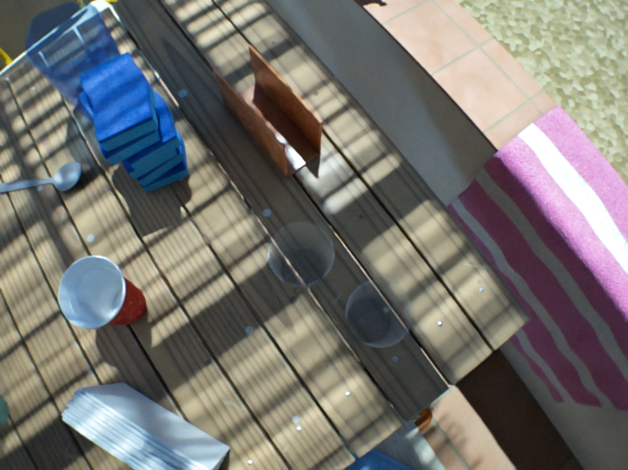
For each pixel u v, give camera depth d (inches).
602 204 27.36
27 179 24.17
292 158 23.96
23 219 23.52
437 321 21.80
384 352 21.46
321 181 23.81
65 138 24.81
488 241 36.87
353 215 23.29
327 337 21.69
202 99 25.25
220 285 22.43
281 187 23.75
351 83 42.63
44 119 25.21
